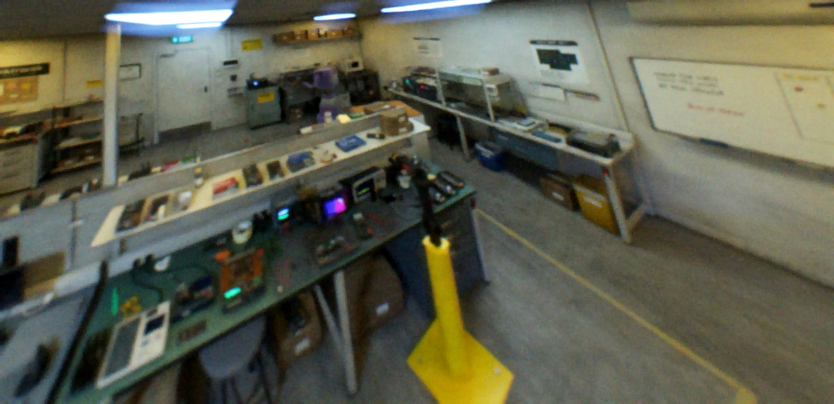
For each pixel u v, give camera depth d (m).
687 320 1.379
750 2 1.570
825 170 1.447
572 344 1.316
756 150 1.666
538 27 2.764
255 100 4.468
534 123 2.552
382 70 5.381
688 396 1.117
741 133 1.712
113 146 1.437
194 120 4.407
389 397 1.178
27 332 1.066
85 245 1.313
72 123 3.450
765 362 1.202
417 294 1.545
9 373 0.941
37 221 1.262
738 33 1.713
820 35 1.482
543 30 2.724
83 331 1.210
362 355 1.333
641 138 2.129
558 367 1.236
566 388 1.166
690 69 1.883
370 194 1.702
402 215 1.554
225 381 1.077
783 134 1.584
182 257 1.377
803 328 1.312
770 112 1.618
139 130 3.817
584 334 1.352
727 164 1.774
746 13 1.587
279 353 1.310
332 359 1.326
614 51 2.248
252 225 1.564
